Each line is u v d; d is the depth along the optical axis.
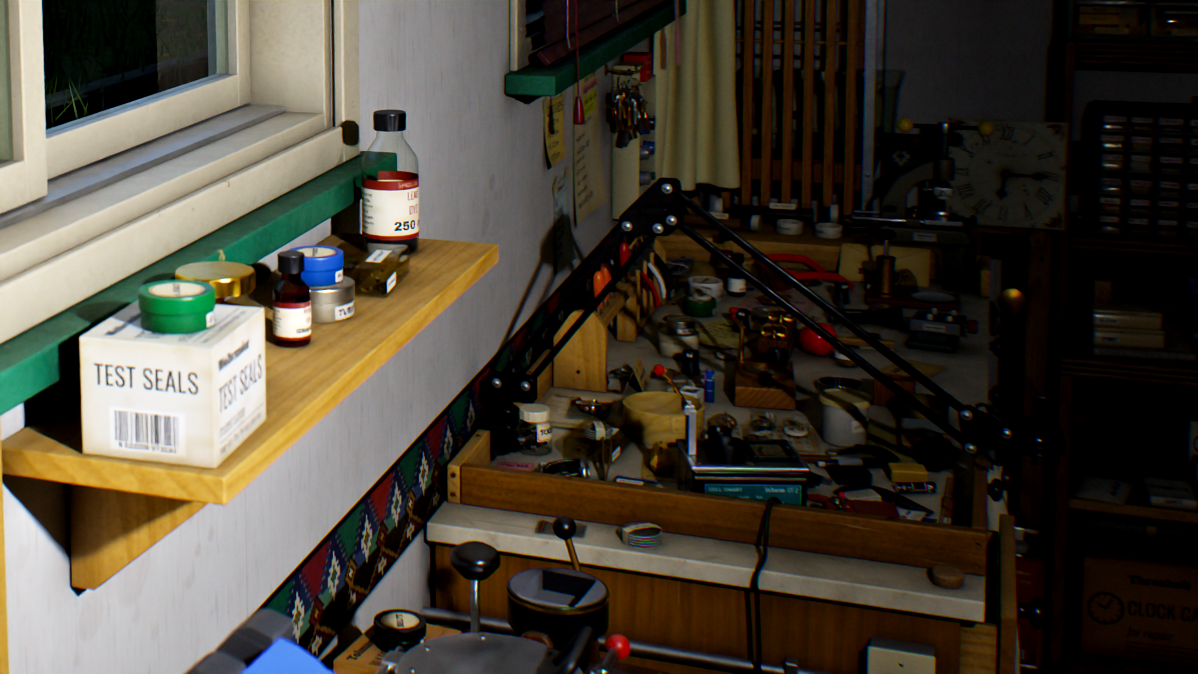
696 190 4.404
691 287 3.328
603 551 2.198
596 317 2.790
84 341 1.254
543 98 2.858
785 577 2.110
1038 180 3.829
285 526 1.844
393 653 1.573
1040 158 3.822
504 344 2.671
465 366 2.471
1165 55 3.867
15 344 1.277
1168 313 4.005
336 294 1.587
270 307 1.646
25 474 1.278
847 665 2.111
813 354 2.975
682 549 2.187
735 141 3.764
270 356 1.492
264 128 1.836
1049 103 4.242
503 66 2.617
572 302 3.106
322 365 1.463
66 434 1.308
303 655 1.028
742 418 2.663
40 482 1.358
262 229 1.638
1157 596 3.804
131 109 1.692
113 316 1.307
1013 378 4.345
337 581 2.000
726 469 2.241
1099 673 3.777
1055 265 4.021
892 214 3.549
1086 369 3.696
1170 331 3.832
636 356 2.987
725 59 3.740
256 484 1.766
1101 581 3.839
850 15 3.746
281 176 1.772
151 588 1.547
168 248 1.531
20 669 1.338
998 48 4.274
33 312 1.316
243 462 1.243
